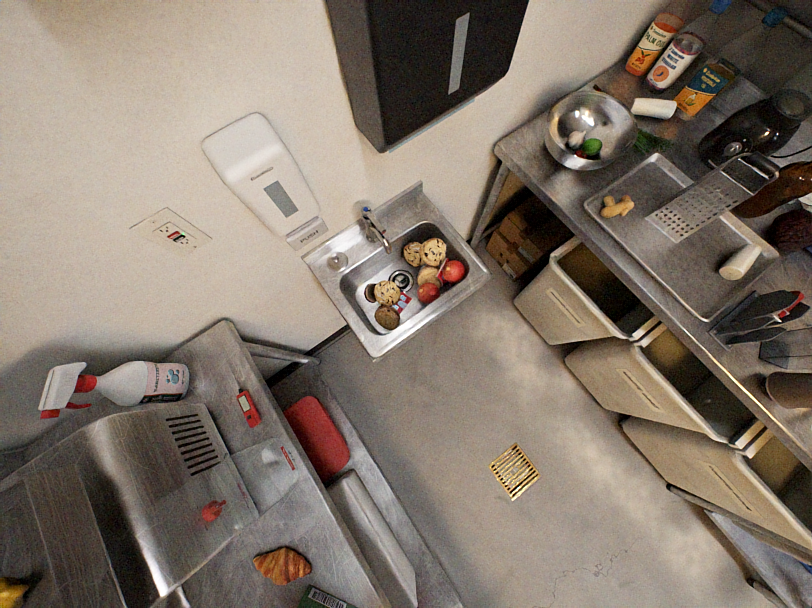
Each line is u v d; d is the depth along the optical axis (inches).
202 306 29.70
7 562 15.13
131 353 28.87
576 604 52.95
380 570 41.45
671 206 34.38
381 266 38.57
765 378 28.98
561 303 47.59
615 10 31.95
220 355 31.38
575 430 60.72
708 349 30.19
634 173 35.92
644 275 32.53
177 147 16.95
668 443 46.16
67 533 14.33
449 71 18.05
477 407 62.44
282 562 24.95
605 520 56.31
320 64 18.05
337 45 17.21
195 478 23.15
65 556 13.78
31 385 24.47
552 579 54.04
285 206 20.65
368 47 14.48
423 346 66.25
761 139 31.12
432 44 15.83
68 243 17.51
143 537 18.13
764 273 31.21
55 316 20.79
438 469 59.45
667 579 53.58
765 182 25.41
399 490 58.62
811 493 39.59
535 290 52.35
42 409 19.50
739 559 54.09
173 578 17.85
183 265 24.07
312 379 56.50
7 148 12.95
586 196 35.41
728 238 33.28
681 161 36.39
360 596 25.37
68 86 12.58
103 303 22.33
